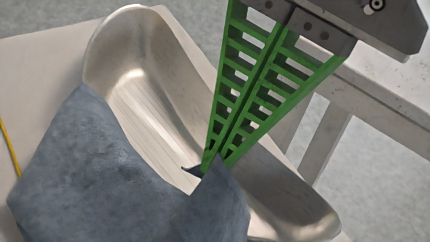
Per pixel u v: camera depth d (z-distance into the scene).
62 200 0.605
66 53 0.740
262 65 0.513
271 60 0.506
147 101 0.724
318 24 0.494
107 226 0.596
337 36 0.492
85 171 0.613
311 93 0.879
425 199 2.029
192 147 0.703
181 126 0.715
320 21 0.494
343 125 1.316
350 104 0.837
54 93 0.707
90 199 0.605
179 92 0.721
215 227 0.536
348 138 2.099
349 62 0.817
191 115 0.710
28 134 0.673
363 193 1.993
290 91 0.514
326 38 0.493
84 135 0.624
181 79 0.717
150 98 0.727
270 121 0.511
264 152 0.663
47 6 2.141
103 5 2.194
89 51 0.684
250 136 0.517
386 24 0.481
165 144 0.698
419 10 0.490
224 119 0.521
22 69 0.716
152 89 0.734
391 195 2.010
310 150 1.372
